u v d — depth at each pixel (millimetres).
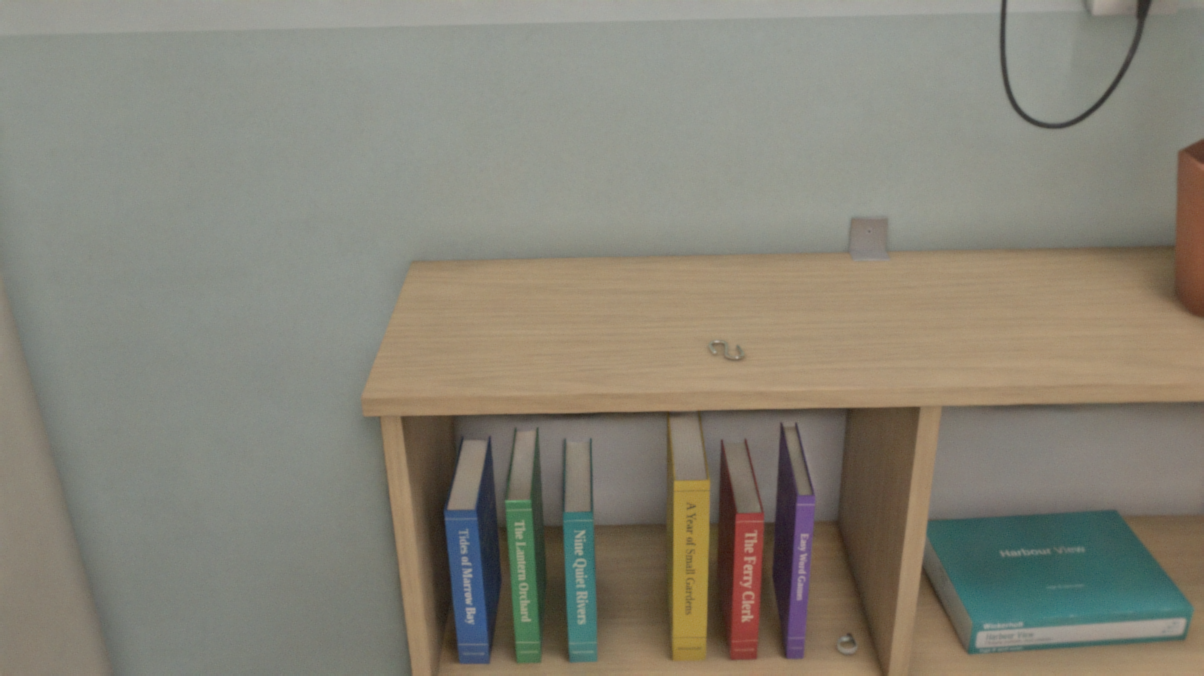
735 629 1215
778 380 1040
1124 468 1416
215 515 1467
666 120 1233
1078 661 1221
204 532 1479
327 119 1233
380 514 1466
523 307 1188
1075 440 1397
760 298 1195
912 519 1102
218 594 1525
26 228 1290
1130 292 1187
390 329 1150
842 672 1215
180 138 1243
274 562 1501
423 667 1188
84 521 1472
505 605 1322
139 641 1562
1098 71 1208
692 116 1231
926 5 1178
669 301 1193
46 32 1192
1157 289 1192
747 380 1041
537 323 1154
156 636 1558
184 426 1407
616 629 1282
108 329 1348
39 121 1235
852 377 1041
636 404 1032
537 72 1210
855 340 1106
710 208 1278
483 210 1280
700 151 1248
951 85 1215
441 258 1306
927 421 1053
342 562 1501
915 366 1057
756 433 1394
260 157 1252
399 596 1526
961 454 1407
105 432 1411
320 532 1479
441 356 1096
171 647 1566
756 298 1195
